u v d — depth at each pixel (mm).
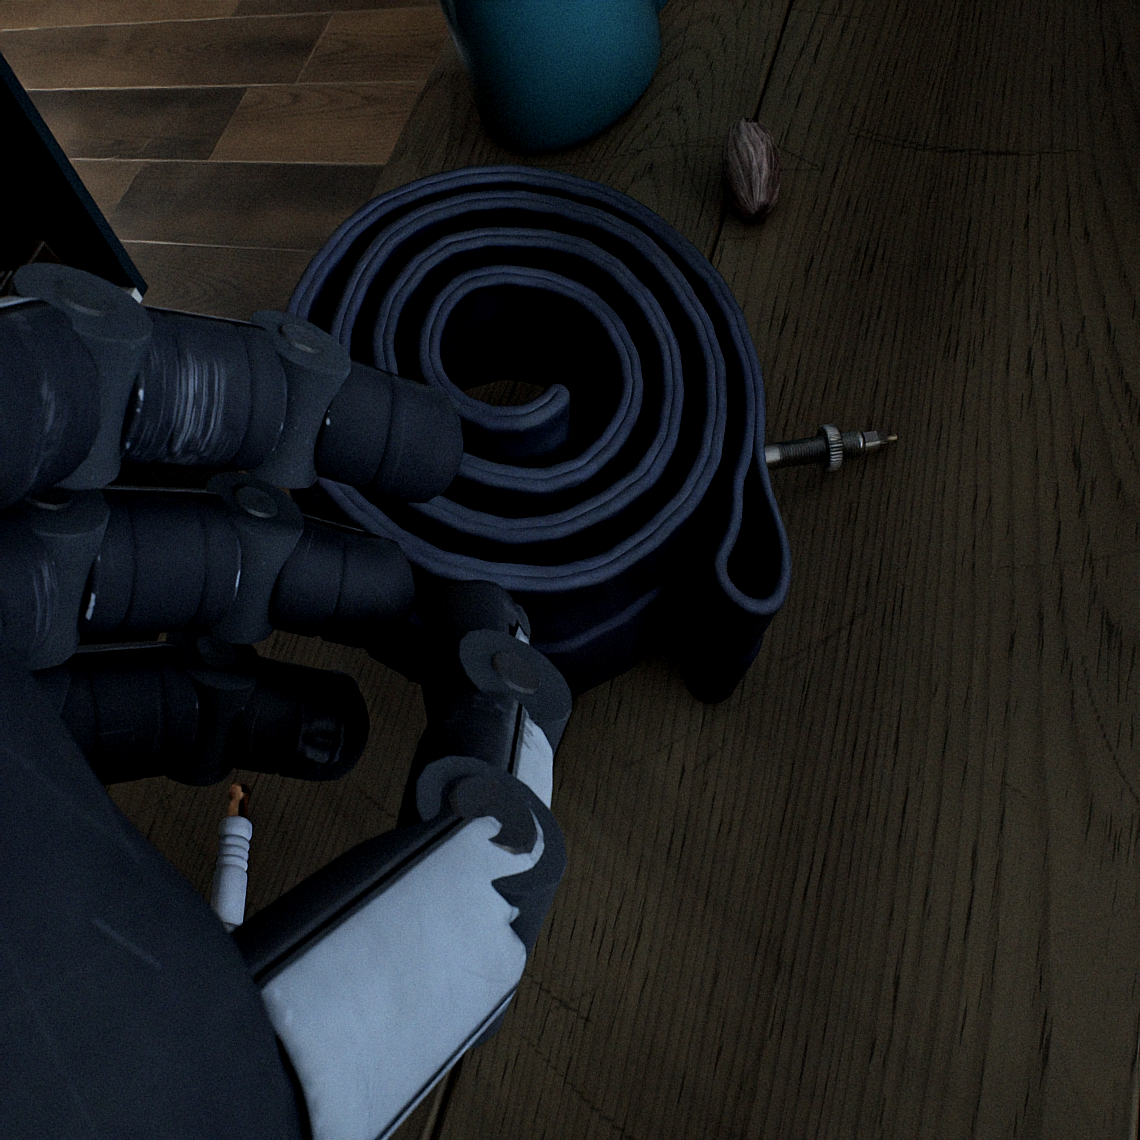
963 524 311
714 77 430
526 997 286
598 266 317
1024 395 324
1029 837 268
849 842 280
